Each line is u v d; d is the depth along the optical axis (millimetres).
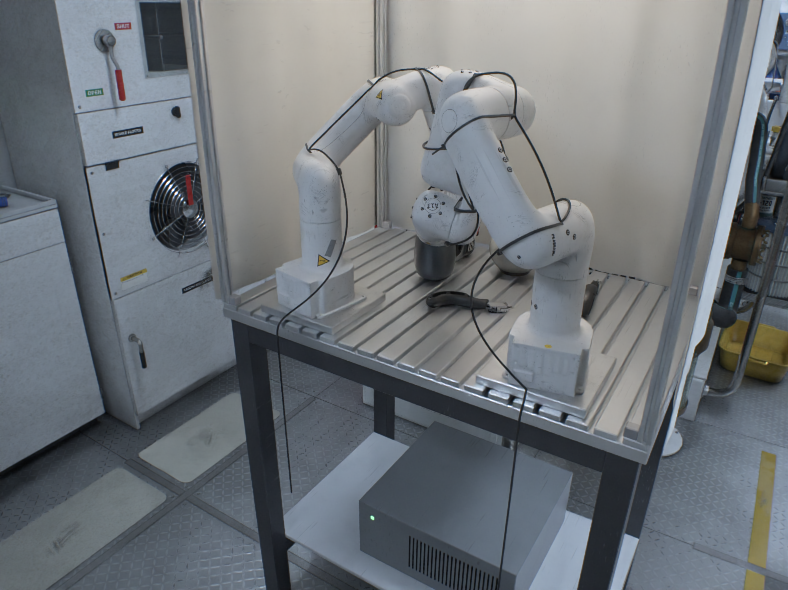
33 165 2057
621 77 1251
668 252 1321
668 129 1239
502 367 1006
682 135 1225
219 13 1102
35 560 1749
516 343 930
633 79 1239
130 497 1996
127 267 2104
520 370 945
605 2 1223
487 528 1372
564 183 1407
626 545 1535
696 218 714
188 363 2449
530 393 941
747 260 2321
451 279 1396
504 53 1373
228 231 1257
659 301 1306
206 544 1826
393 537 1429
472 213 1036
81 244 2063
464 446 1634
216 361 2584
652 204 1313
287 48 1271
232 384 2621
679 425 2371
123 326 2141
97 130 1884
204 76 1067
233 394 2550
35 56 1826
